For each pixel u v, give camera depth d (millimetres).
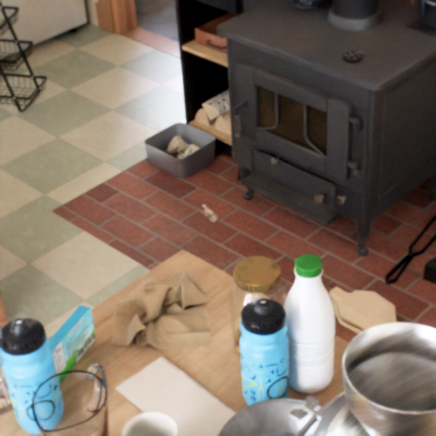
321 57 2903
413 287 3069
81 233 3390
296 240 3301
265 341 1351
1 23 4054
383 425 1019
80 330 1545
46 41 4729
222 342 1584
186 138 3840
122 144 3885
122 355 1570
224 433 1365
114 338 1601
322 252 3239
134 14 4778
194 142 3814
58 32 4697
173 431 1324
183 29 3618
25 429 1439
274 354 1371
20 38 4541
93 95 4244
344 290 3071
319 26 3087
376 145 2926
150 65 4465
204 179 3645
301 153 3100
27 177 3710
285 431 1416
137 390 1494
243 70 3107
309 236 3320
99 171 3724
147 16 4931
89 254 3287
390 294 3045
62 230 3411
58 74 4428
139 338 1597
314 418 1218
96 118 4072
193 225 3401
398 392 1137
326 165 3043
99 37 4743
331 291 3017
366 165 2964
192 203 3516
